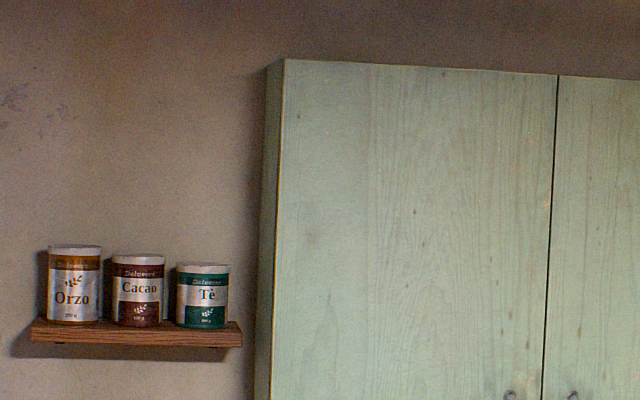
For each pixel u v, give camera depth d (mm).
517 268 2290
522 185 2282
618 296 2333
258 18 2457
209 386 2484
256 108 2467
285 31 2469
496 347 2291
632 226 2329
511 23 2562
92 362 2432
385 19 2509
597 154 2307
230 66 2451
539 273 2299
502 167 2272
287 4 2467
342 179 2214
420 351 2263
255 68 2462
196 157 2449
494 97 2260
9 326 2394
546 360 2312
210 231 2465
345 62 2201
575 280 2314
